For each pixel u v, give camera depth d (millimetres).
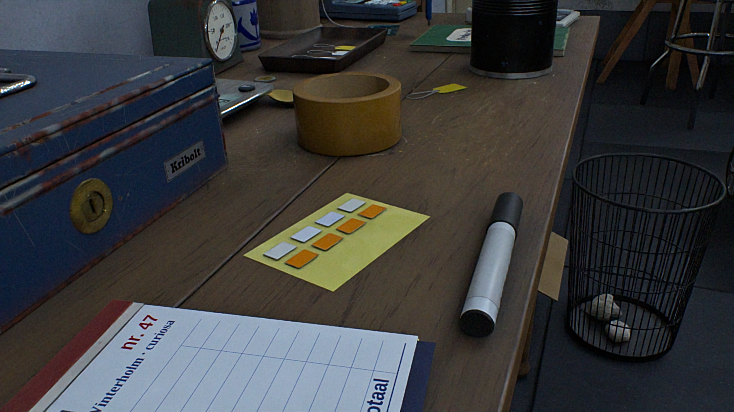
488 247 343
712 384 1300
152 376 270
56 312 331
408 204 431
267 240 393
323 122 505
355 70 778
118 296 343
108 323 304
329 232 399
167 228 413
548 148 515
